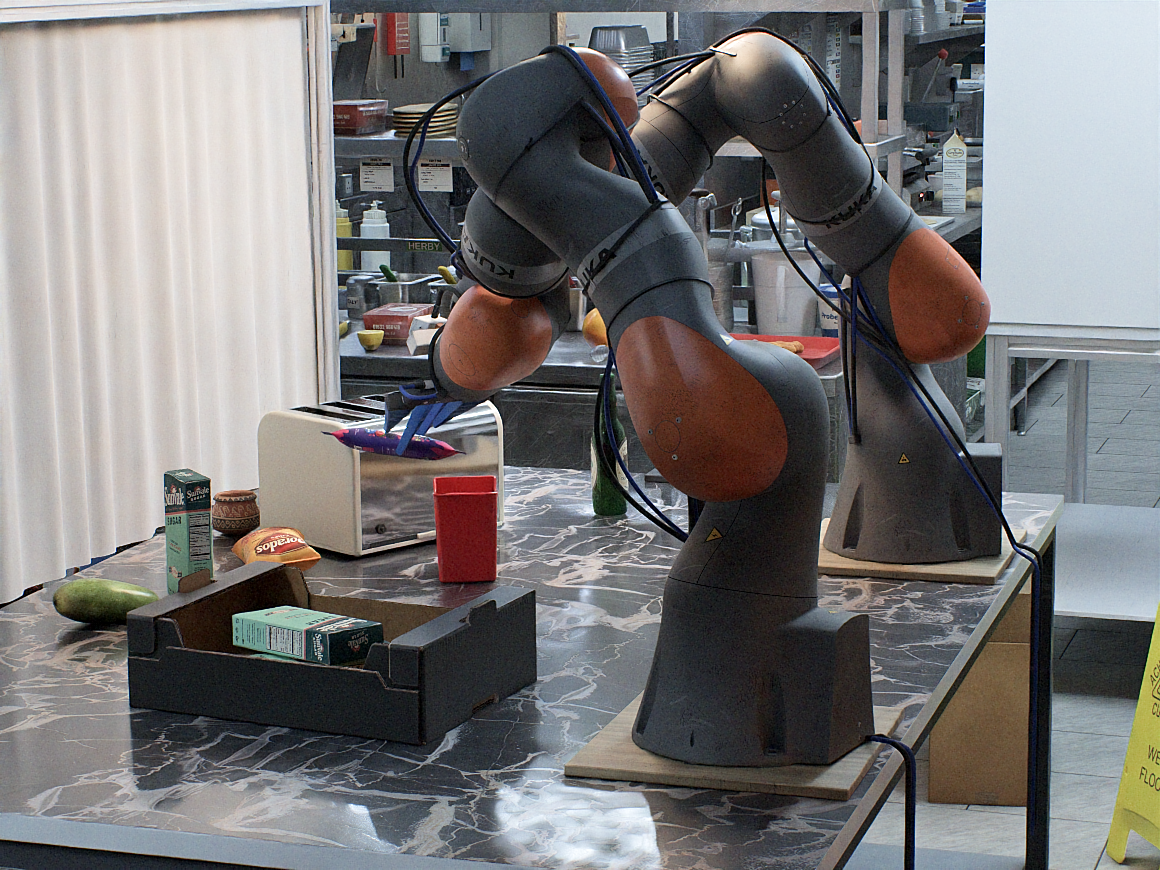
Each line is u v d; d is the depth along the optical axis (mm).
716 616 2810
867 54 5358
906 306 3648
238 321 4285
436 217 11171
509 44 13704
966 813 5279
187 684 3053
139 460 3958
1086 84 5656
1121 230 5685
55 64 3675
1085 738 5771
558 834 2634
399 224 11074
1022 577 3889
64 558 3753
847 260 3643
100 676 3231
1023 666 5260
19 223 3607
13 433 3632
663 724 2842
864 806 2749
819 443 2835
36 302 3649
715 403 2740
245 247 4285
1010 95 5714
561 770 2840
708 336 2783
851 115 9547
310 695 2982
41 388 3675
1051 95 5684
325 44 4469
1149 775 4893
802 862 2545
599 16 15762
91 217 3788
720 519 2877
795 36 8727
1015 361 9427
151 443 4035
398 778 2818
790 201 3603
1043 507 4146
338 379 4589
